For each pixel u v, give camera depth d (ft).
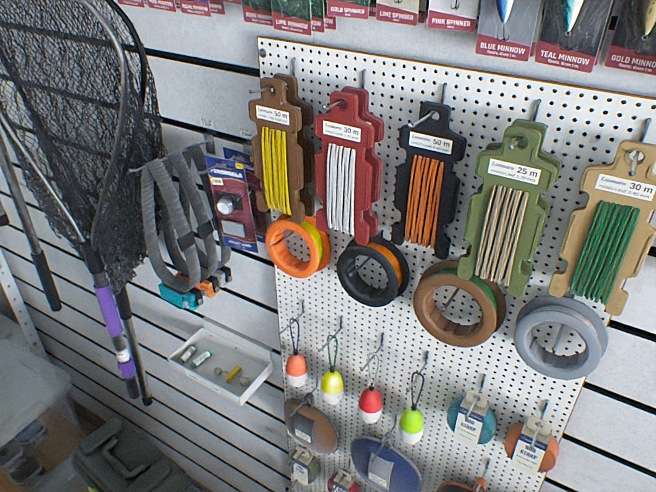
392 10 1.813
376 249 2.314
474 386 2.555
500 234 1.862
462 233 2.162
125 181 2.931
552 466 2.388
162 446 5.429
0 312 6.303
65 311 5.017
